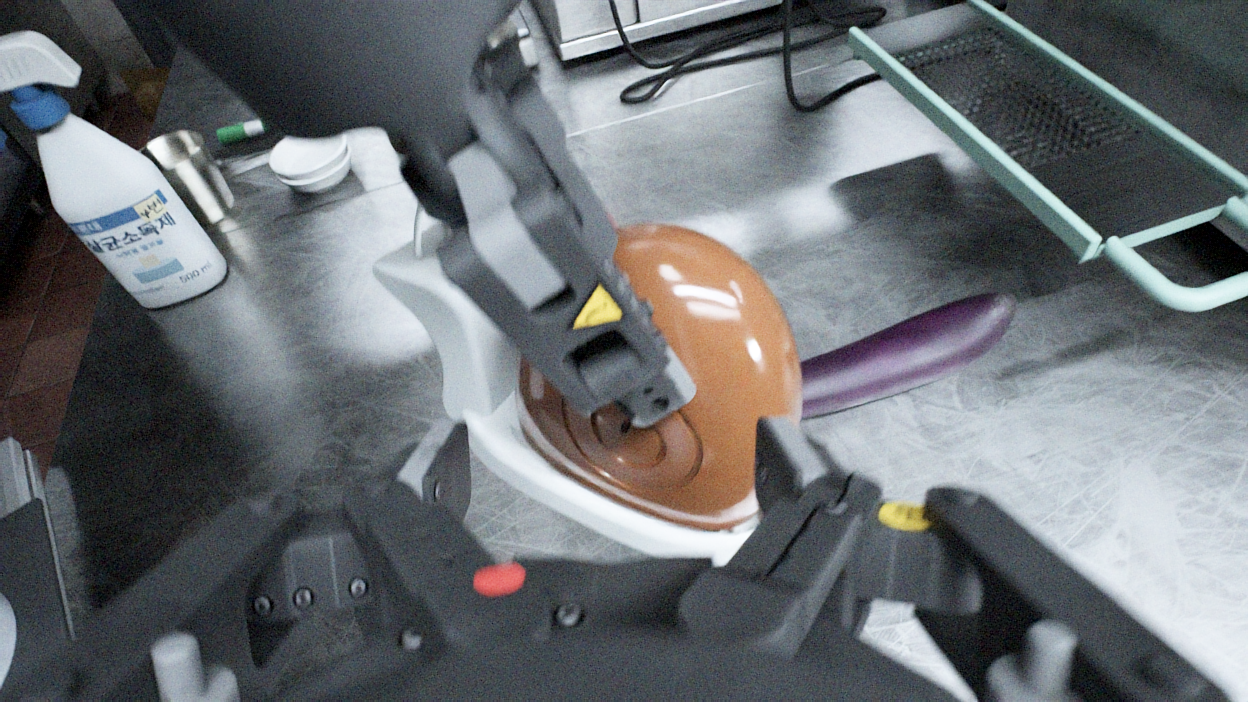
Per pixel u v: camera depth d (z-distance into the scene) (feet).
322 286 2.121
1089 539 1.353
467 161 0.491
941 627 0.392
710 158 2.268
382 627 0.356
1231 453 1.421
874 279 1.851
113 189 1.859
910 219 1.975
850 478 0.422
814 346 1.738
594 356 0.550
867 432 1.568
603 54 2.783
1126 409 1.517
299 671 1.392
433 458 0.480
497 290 0.445
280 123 0.476
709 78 2.571
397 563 0.312
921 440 1.538
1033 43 1.871
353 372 1.883
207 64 0.455
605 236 0.572
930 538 0.397
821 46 2.615
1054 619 0.293
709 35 2.771
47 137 1.756
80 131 1.781
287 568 0.396
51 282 6.982
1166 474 1.413
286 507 0.402
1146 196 1.476
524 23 2.674
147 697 0.274
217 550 0.354
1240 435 1.443
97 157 1.815
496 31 2.351
